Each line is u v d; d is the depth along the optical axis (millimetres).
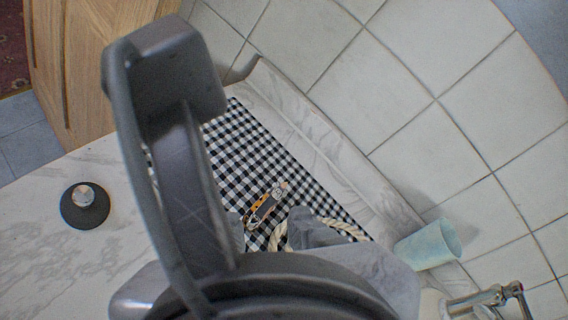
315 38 374
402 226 428
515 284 286
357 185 437
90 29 416
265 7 386
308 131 437
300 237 152
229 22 430
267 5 383
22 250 143
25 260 141
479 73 282
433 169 375
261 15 396
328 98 412
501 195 331
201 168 50
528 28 226
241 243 176
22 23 1043
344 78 383
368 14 320
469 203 366
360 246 79
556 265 314
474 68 283
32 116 881
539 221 309
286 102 431
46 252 155
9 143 764
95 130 600
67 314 142
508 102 276
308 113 421
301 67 409
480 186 345
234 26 430
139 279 62
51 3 459
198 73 51
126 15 318
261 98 441
